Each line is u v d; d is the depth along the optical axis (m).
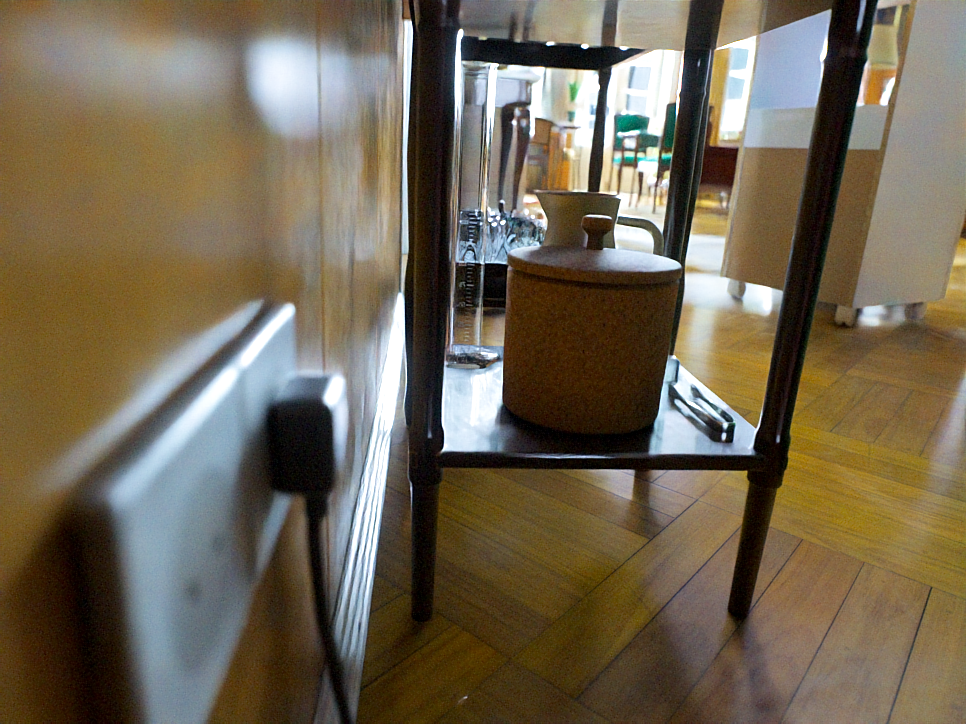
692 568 0.701
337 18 0.453
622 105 9.012
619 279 0.547
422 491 0.558
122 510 0.123
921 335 1.817
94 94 0.127
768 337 1.700
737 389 1.283
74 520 0.121
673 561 0.712
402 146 1.612
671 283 0.585
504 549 0.717
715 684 0.544
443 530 0.747
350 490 0.625
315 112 0.376
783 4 0.537
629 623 0.612
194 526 0.162
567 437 0.591
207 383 0.182
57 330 0.116
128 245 0.143
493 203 3.611
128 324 0.145
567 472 0.903
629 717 0.507
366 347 0.763
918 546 0.765
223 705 0.224
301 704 0.380
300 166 0.336
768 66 2.028
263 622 0.280
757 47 1.994
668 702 0.523
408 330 0.980
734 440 0.604
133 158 0.145
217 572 0.181
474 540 0.731
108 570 0.123
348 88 0.527
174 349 0.172
